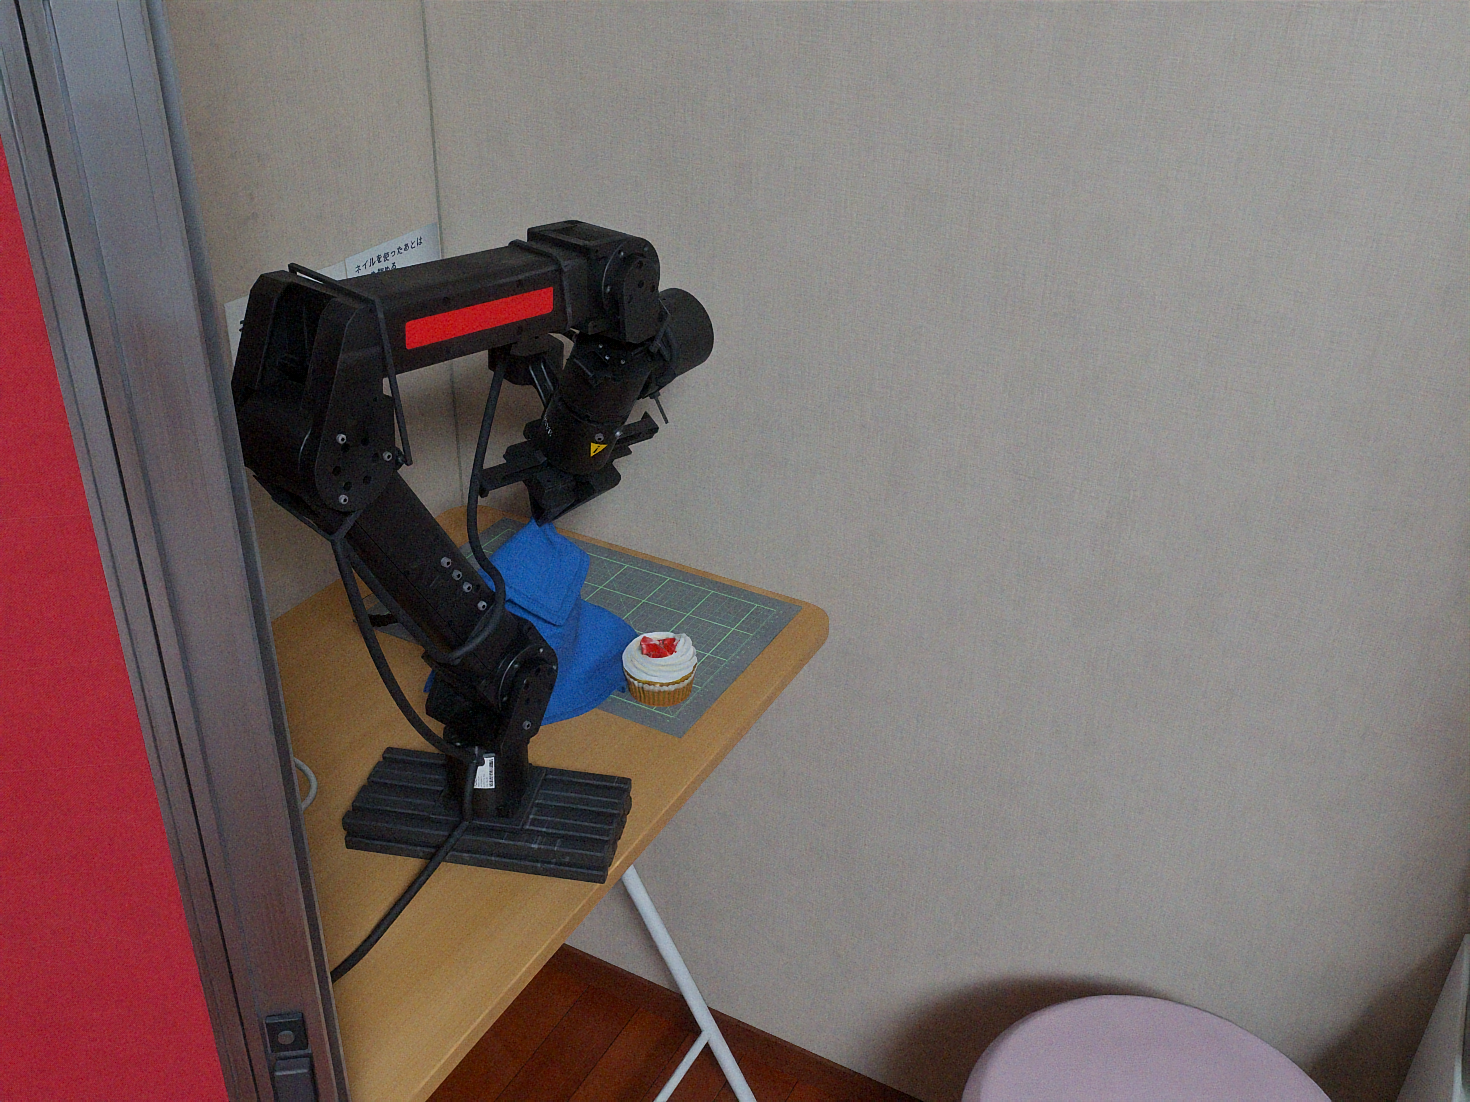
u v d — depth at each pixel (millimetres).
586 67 1223
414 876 999
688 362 1003
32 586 506
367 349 742
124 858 576
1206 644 1183
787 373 1263
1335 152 968
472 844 997
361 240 1288
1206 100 993
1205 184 1019
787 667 1249
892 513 1276
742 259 1233
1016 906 1415
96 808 561
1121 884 1339
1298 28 945
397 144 1298
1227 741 1215
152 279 461
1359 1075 1305
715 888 1624
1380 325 1004
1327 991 1280
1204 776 1241
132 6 414
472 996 904
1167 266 1058
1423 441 1025
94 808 560
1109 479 1158
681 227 1249
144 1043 630
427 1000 900
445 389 1462
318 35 1175
